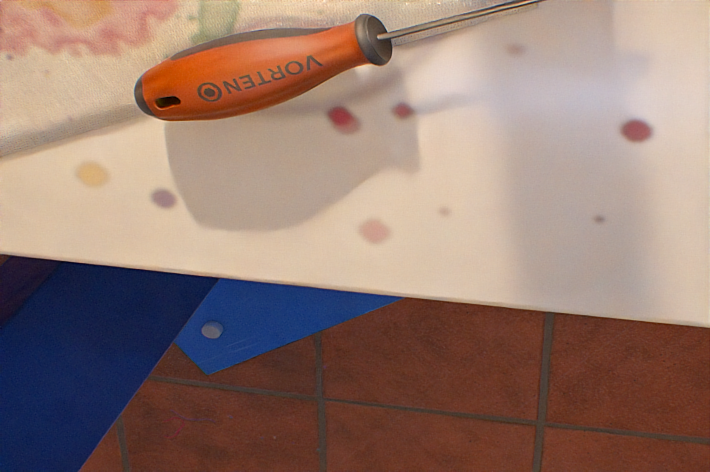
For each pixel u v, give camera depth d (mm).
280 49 473
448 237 523
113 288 1091
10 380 969
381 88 498
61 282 1052
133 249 554
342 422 1643
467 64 487
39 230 559
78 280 1067
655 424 1559
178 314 1133
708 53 467
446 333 1552
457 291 534
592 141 492
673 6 461
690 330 1490
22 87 525
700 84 473
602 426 1574
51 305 1033
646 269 513
